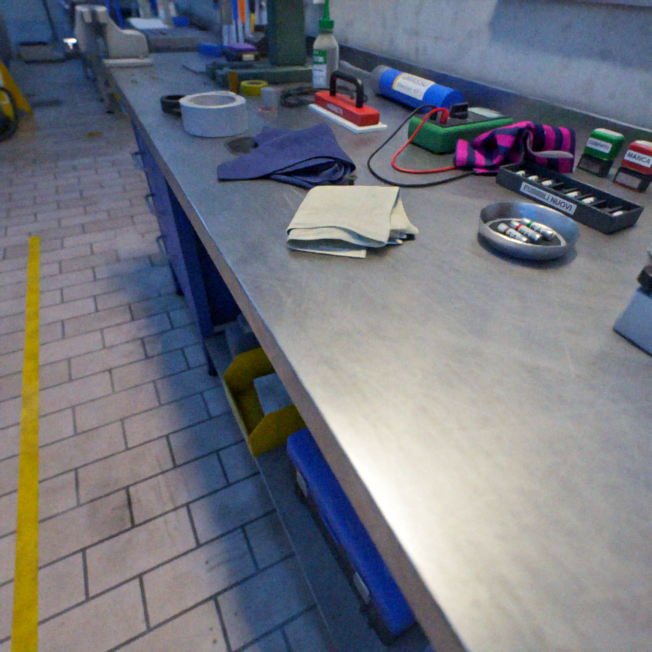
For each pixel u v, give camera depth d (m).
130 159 3.080
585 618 0.184
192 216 0.509
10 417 1.315
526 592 0.191
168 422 1.320
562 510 0.222
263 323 0.334
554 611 0.186
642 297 0.311
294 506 0.940
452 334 0.328
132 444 1.256
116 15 4.020
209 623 0.920
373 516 0.229
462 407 0.272
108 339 1.602
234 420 1.334
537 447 0.251
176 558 1.018
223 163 0.568
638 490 0.232
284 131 0.639
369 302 0.356
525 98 0.733
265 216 0.474
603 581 0.196
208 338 1.355
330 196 0.470
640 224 0.489
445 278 0.388
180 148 0.640
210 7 2.162
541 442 0.254
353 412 0.267
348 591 0.814
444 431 0.258
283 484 0.979
